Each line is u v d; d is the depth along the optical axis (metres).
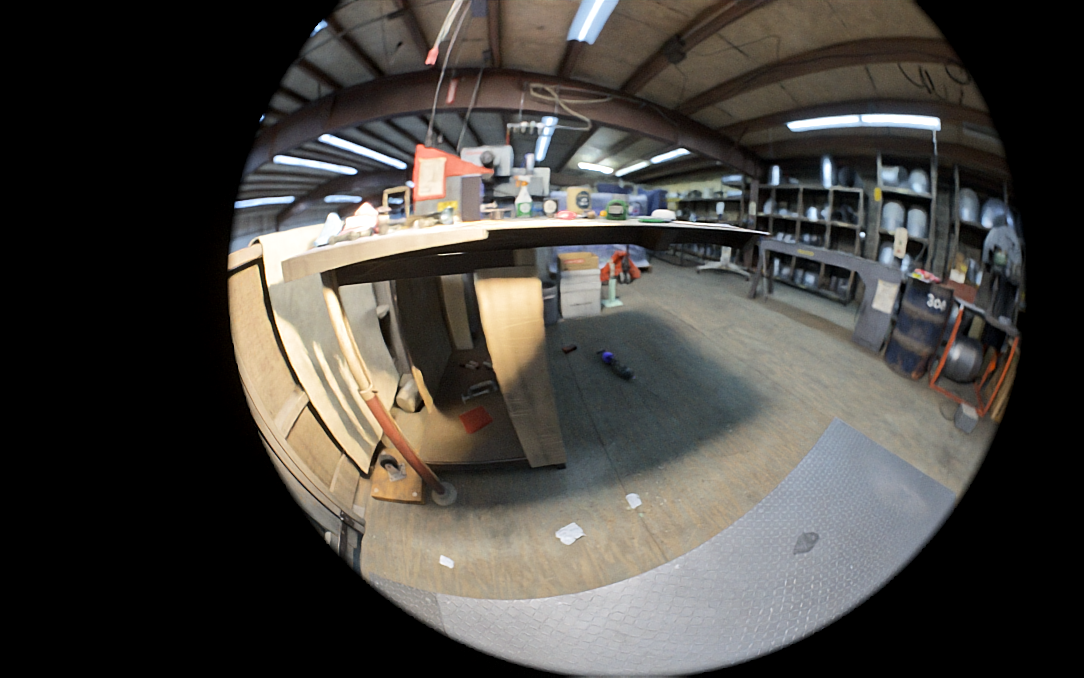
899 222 1.751
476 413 0.829
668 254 6.336
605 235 0.609
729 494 0.637
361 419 0.435
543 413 0.647
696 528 0.510
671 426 1.054
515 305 0.535
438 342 1.061
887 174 1.793
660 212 1.104
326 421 0.226
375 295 0.907
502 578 0.235
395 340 1.030
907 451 0.391
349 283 0.316
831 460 0.633
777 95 2.001
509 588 0.203
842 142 2.292
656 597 0.242
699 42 1.400
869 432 0.679
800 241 3.488
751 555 0.340
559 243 0.563
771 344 1.828
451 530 0.341
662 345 1.864
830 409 0.970
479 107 2.003
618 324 2.214
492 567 0.264
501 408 0.904
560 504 0.605
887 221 1.928
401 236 0.294
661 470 0.797
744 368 1.522
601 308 2.576
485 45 1.486
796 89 1.737
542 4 1.026
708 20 1.121
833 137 2.411
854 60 0.751
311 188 3.295
